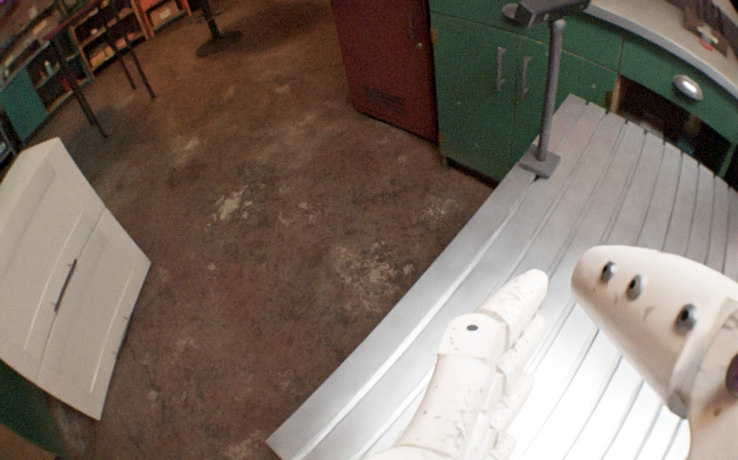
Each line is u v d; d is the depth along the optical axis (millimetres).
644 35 661
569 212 588
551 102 546
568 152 667
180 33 3622
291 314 1390
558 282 521
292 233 1610
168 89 2708
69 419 1198
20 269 897
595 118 716
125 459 1095
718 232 501
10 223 846
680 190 572
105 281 1343
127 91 2942
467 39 1122
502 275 544
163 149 2178
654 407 378
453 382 75
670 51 629
